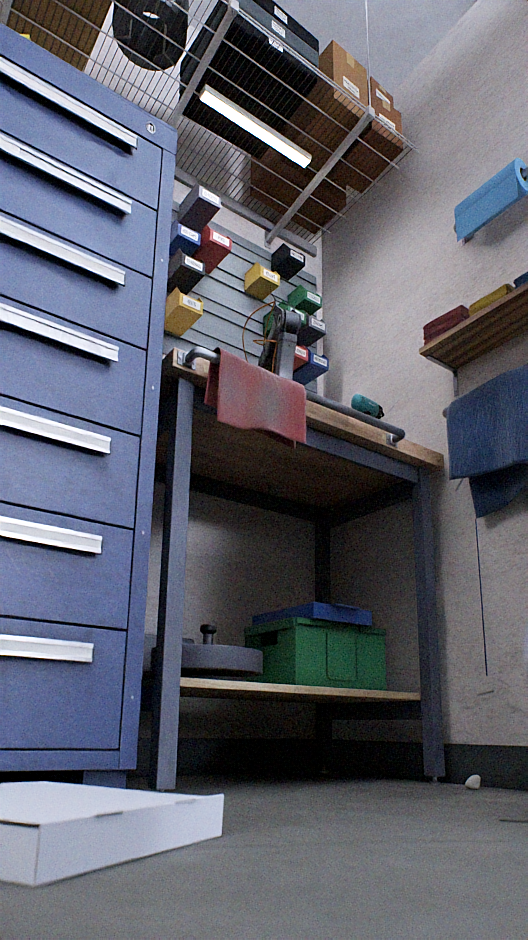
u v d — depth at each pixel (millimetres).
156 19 2140
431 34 3011
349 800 1519
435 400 2367
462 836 1027
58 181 1529
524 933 538
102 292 1539
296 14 2925
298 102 2424
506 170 2082
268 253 2949
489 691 1971
